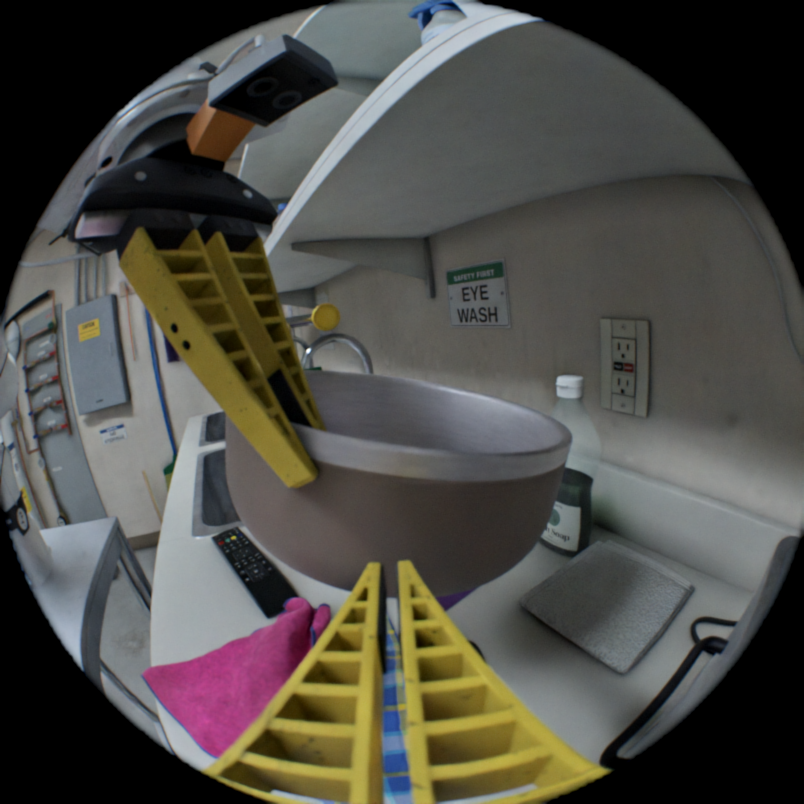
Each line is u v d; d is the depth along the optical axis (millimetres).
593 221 366
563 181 330
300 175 1052
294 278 1010
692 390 310
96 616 304
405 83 155
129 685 775
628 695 186
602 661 233
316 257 730
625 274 352
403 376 897
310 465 128
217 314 123
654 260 312
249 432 124
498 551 149
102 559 414
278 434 122
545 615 301
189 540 505
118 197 83
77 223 73
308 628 321
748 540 232
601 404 426
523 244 477
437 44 119
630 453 403
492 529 143
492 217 513
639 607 270
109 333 1530
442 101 172
